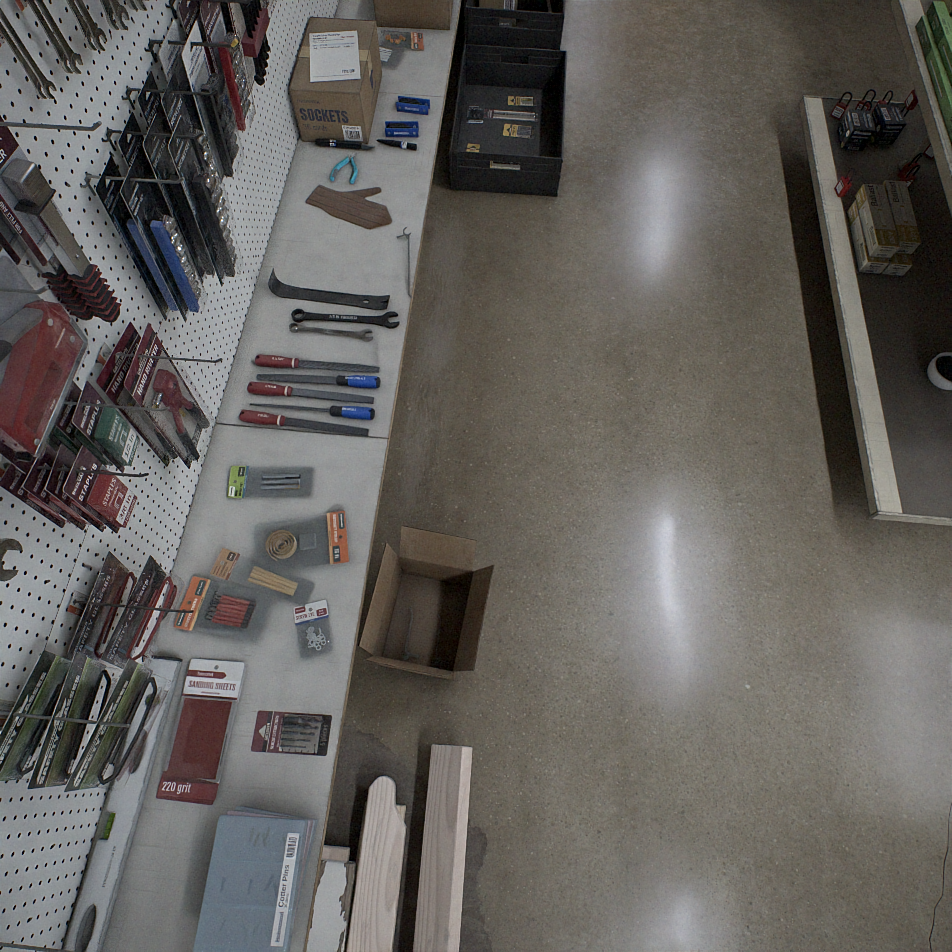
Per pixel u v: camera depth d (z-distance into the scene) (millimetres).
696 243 2165
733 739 1529
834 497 1789
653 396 1917
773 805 1472
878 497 1626
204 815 1212
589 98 2459
